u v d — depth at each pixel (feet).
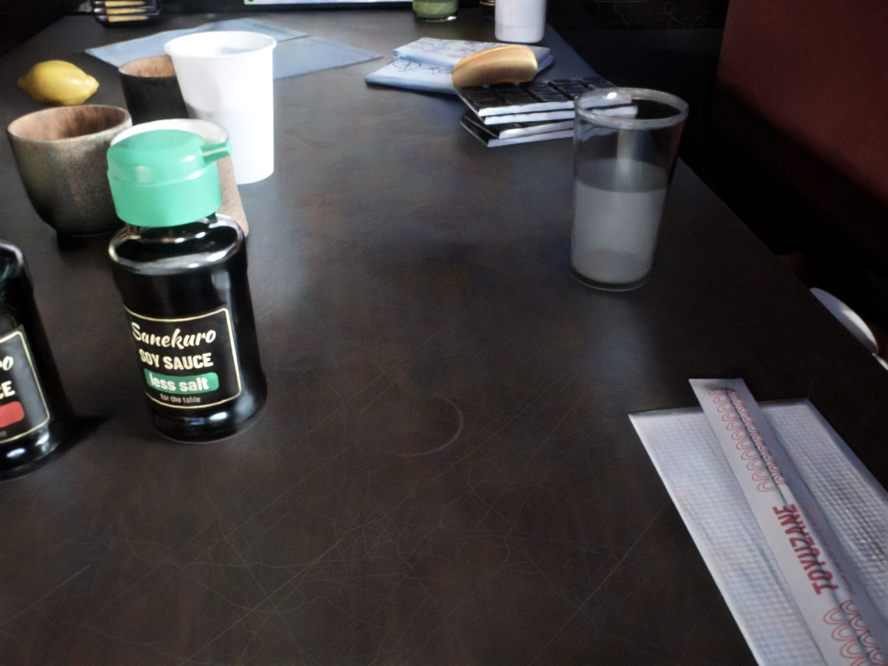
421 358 1.543
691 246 1.950
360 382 1.476
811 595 1.055
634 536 1.158
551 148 2.537
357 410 1.406
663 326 1.640
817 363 1.528
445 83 3.037
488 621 1.035
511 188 2.260
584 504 1.212
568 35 4.653
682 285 1.786
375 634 1.018
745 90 4.302
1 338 1.149
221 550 1.136
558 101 2.591
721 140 5.099
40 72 2.788
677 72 4.834
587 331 1.624
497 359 1.540
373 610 1.049
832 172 3.543
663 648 1.001
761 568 1.105
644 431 1.355
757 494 1.215
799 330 1.627
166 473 1.270
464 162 2.433
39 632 1.021
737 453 1.294
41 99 2.821
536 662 0.984
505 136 2.523
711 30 4.719
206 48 2.279
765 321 1.657
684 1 4.609
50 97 2.815
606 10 4.593
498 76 2.682
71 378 1.487
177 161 1.109
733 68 4.426
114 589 1.078
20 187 2.266
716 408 1.390
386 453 1.310
